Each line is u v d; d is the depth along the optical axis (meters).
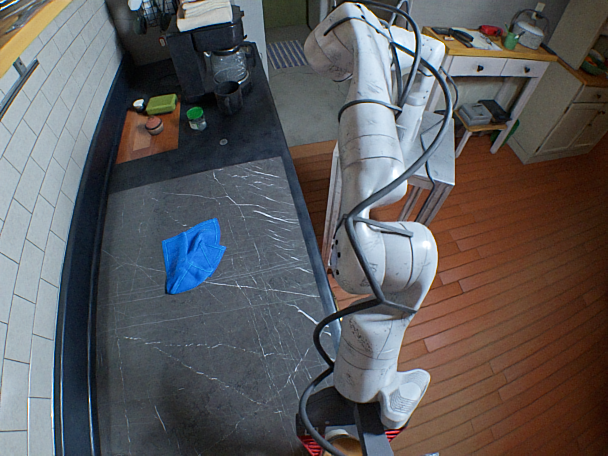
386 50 0.351
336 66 0.385
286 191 0.825
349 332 0.298
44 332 0.481
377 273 0.255
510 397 1.252
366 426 0.289
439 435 1.190
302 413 0.271
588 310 1.464
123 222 0.776
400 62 0.504
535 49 1.374
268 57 2.928
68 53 0.699
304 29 3.340
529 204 1.917
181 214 0.788
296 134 2.267
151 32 1.142
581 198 1.953
